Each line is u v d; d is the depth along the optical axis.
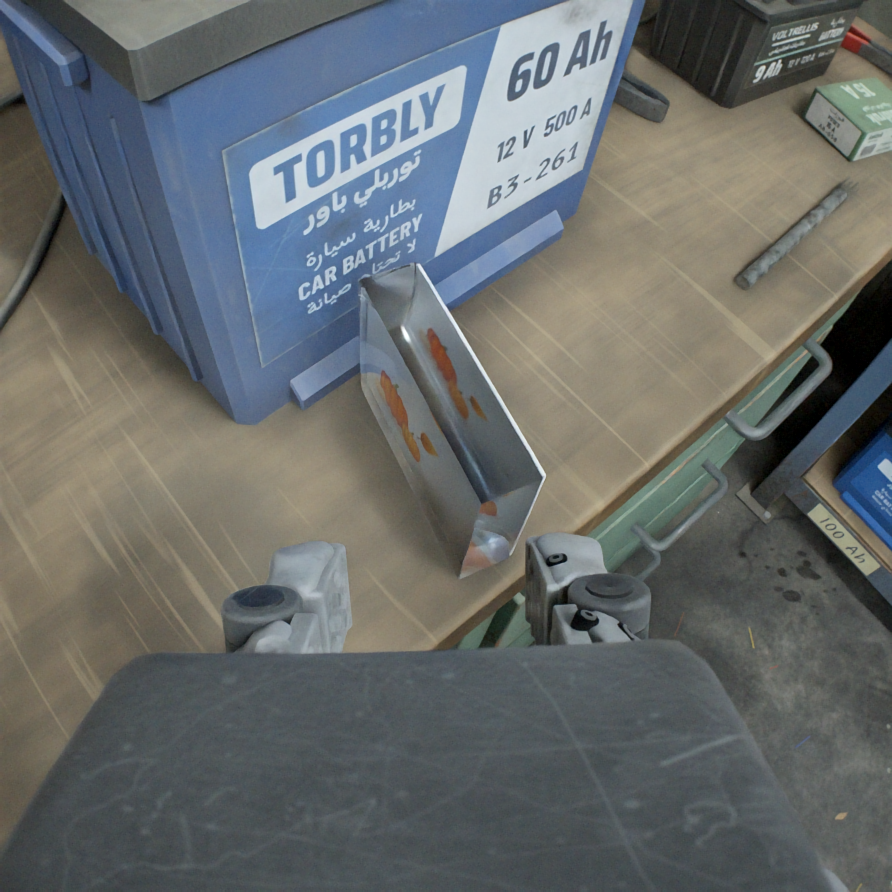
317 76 0.208
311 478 0.327
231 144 0.206
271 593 0.119
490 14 0.236
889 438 1.037
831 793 1.088
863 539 1.156
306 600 0.123
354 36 0.205
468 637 0.668
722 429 0.720
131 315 0.361
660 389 0.360
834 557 1.287
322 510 0.321
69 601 0.293
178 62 0.168
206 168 0.206
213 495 0.320
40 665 0.280
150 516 0.314
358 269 0.302
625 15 0.289
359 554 0.313
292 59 0.196
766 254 0.400
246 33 0.176
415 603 0.305
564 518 0.326
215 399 0.342
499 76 0.267
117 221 0.276
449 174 0.296
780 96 0.492
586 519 0.328
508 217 0.360
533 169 0.340
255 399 0.321
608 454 0.342
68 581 0.297
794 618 1.230
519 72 0.273
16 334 0.353
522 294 0.382
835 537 1.201
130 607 0.295
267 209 0.237
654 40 0.487
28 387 0.339
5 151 0.418
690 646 1.200
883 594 1.171
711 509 1.318
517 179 0.337
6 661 0.279
